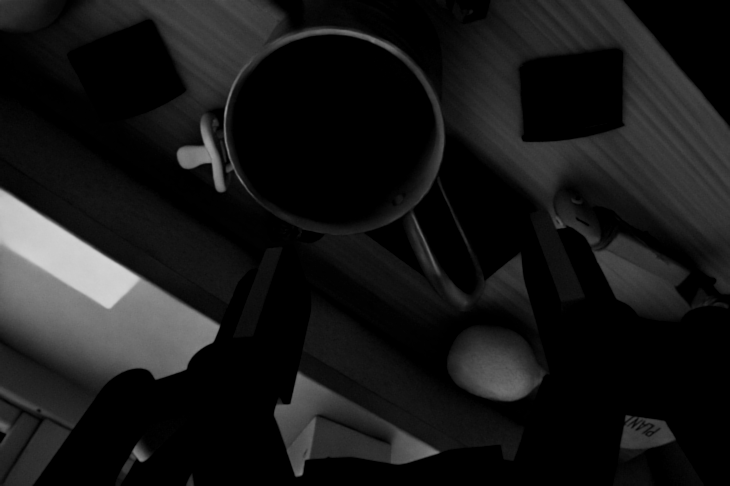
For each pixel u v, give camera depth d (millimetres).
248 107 269
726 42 1078
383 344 483
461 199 373
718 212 384
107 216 363
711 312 89
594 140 360
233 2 324
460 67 339
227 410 93
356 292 445
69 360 356
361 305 452
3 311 335
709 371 80
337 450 354
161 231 390
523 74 334
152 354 346
